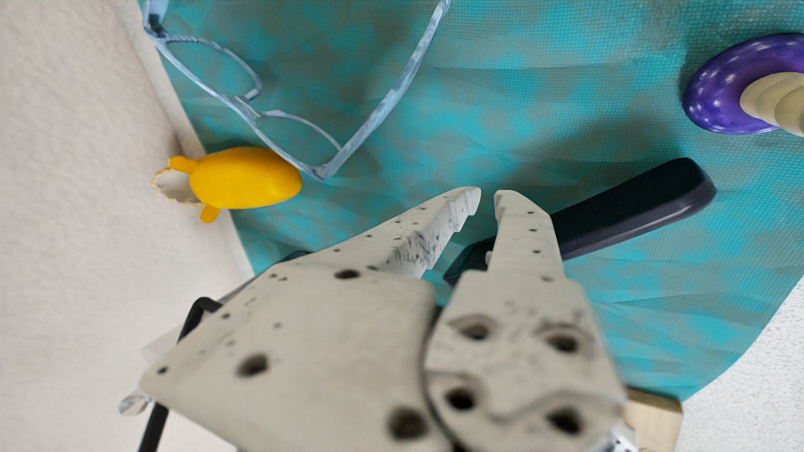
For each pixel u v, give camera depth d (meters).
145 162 0.303
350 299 0.051
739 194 0.153
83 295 0.286
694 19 0.130
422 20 0.170
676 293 0.192
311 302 0.052
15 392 0.263
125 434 0.345
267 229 0.334
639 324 0.214
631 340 0.223
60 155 0.253
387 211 0.253
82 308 0.287
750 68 0.119
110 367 0.318
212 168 0.252
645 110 0.152
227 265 0.404
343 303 0.050
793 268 0.160
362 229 0.275
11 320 0.252
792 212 0.149
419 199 0.234
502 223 0.088
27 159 0.239
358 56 0.195
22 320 0.257
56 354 0.280
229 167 0.249
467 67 0.174
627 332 0.221
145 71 0.287
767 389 0.203
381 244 0.086
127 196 0.297
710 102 0.129
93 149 0.269
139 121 0.292
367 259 0.079
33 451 0.281
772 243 0.158
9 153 0.231
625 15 0.137
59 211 0.260
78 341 0.291
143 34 0.261
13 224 0.241
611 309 0.217
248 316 0.060
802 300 0.169
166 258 0.339
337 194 0.265
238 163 0.248
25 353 0.263
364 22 0.183
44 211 0.253
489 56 0.166
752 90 0.112
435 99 0.190
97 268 0.290
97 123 0.268
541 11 0.148
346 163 0.244
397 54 0.185
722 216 0.161
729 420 0.227
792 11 0.118
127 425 0.345
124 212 0.298
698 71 0.134
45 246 0.258
